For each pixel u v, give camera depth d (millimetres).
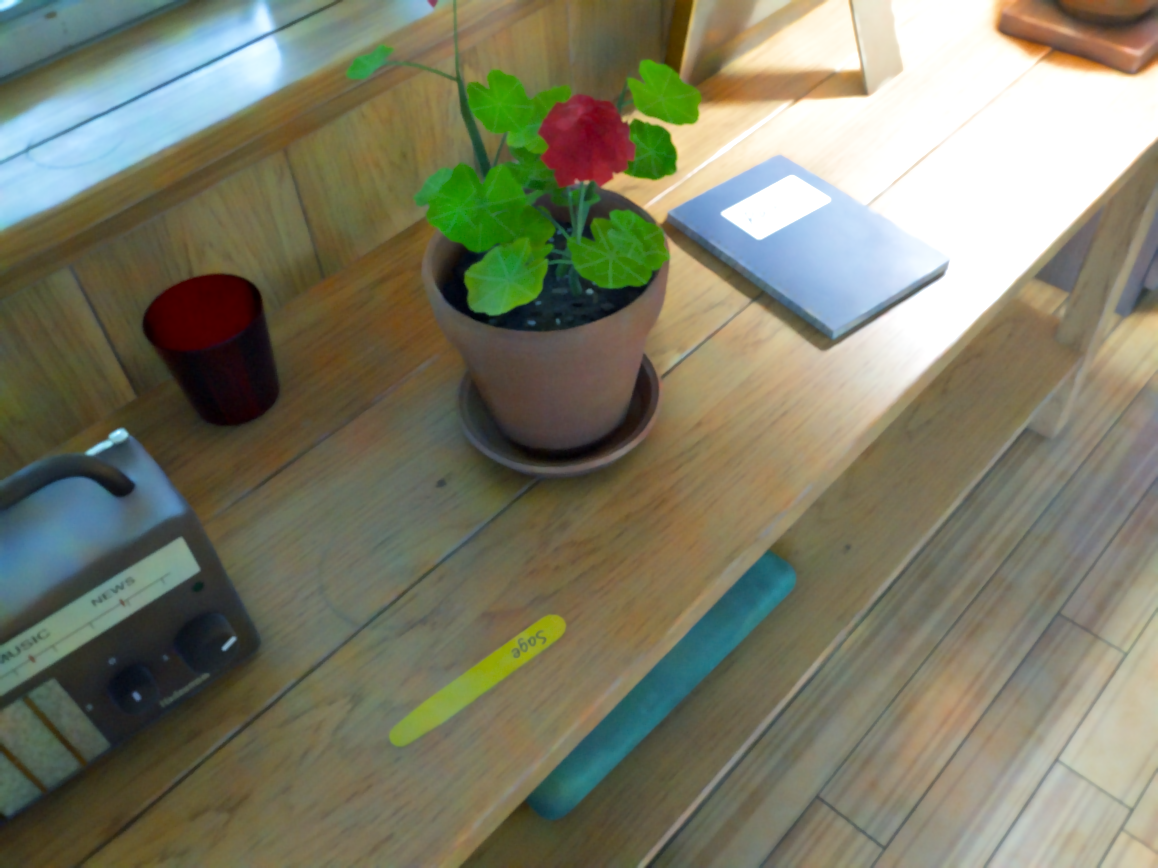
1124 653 1217
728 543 661
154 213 755
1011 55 1031
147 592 531
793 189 887
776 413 732
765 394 745
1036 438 1437
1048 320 1358
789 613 1088
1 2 747
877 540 1143
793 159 933
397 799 561
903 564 1130
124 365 818
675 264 845
